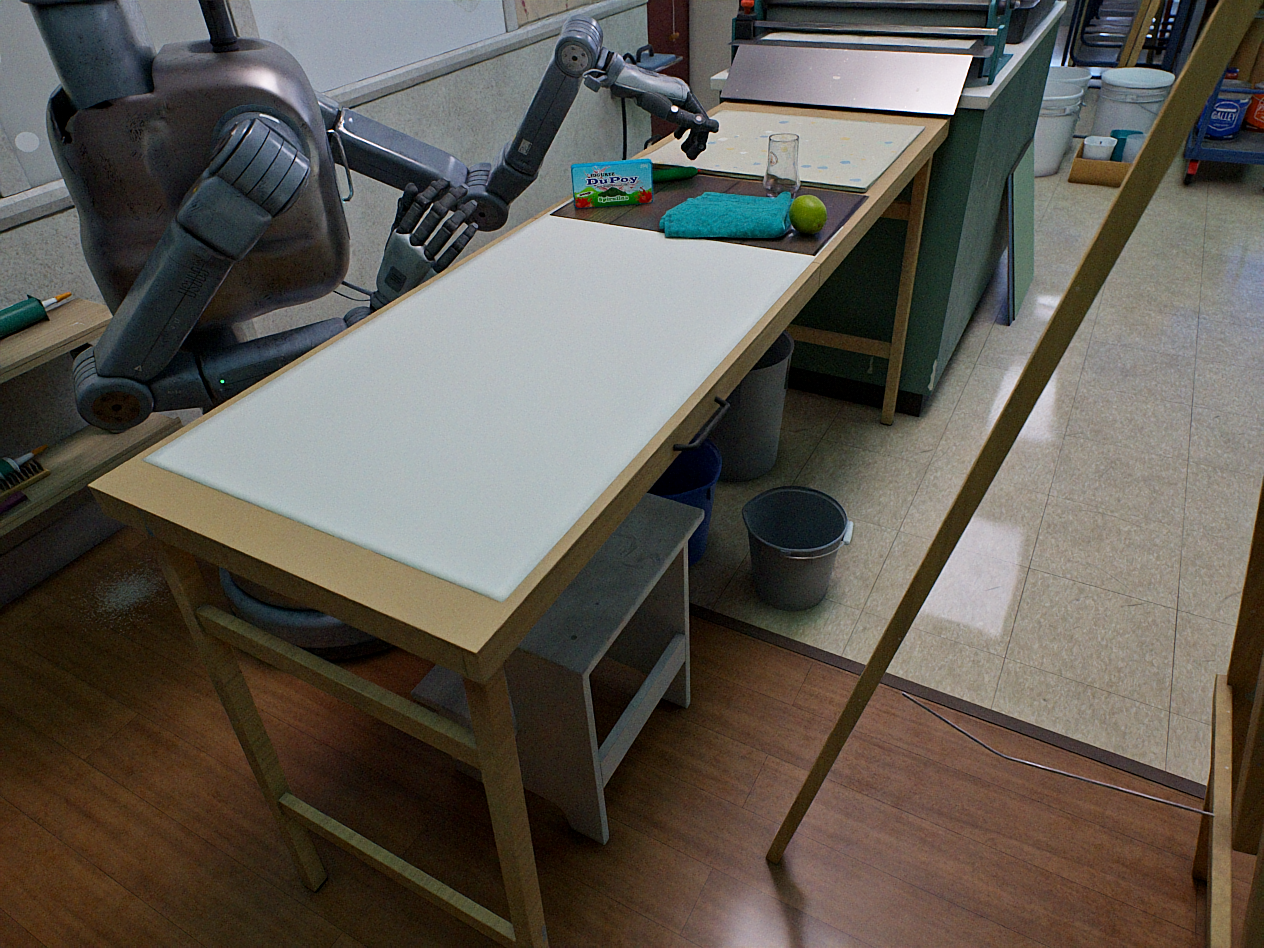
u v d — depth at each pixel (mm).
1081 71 4252
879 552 2056
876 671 1071
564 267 1387
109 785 1650
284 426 1046
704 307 1244
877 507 2191
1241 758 1184
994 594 1926
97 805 1616
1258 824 902
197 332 1522
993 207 2570
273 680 1838
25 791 1649
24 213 1888
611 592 1293
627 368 1114
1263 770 862
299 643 1829
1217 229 3475
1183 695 1682
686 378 1085
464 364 1146
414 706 942
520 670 1297
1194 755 1575
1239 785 928
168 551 1026
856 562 2033
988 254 2776
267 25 2299
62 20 1217
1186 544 2021
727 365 1107
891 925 1363
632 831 1515
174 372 1452
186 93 1300
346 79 2570
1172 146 617
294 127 1367
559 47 1519
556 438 993
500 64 3156
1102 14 5858
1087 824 1480
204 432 1045
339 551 853
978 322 2953
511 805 926
